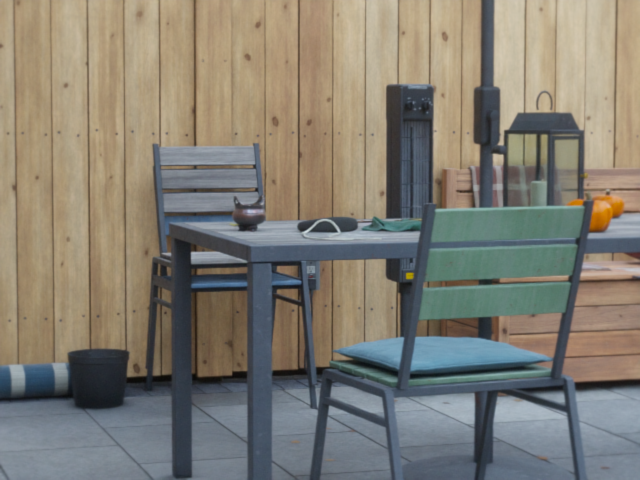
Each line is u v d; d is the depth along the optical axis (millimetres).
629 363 6320
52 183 6216
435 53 6635
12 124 6146
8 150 6148
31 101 6161
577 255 3708
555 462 4985
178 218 6216
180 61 6321
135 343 6347
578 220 3676
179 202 6204
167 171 6217
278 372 6662
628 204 6873
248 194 6302
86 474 4808
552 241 4128
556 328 6215
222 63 6353
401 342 3887
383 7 6555
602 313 6269
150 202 6326
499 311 3684
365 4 6537
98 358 5852
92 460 5005
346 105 6536
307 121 6492
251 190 6444
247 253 3920
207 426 5558
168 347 6388
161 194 6185
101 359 5854
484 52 4507
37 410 5858
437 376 3749
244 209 4355
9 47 6122
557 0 6781
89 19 6205
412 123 6262
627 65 6896
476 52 6688
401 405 5969
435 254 3561
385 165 6605
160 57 6297
